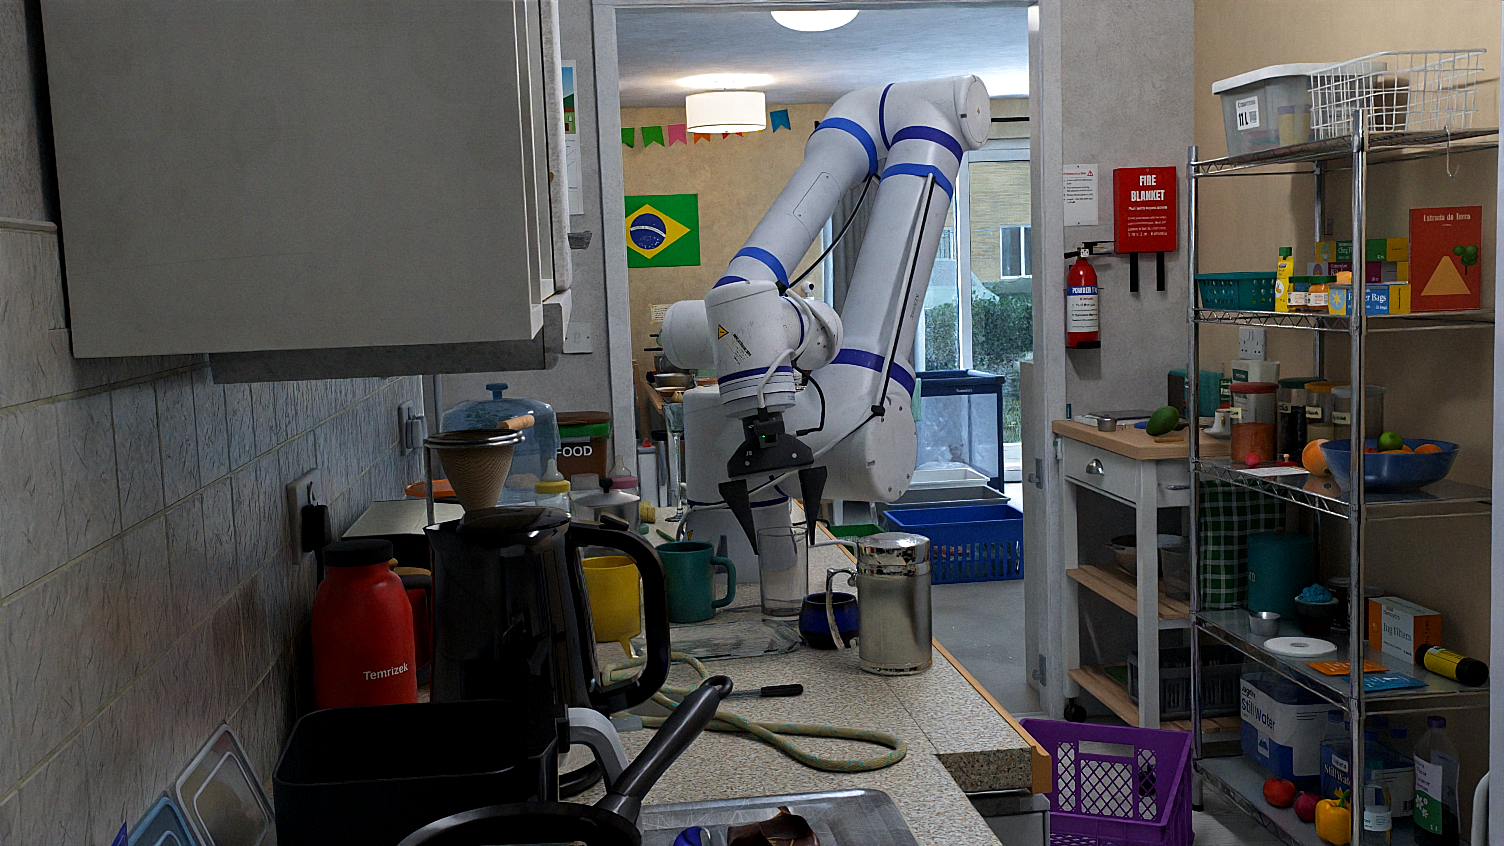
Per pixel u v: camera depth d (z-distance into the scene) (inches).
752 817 49.43
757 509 86.59
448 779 42.34
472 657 50.56
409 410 99.92
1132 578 161.79
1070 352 168.85
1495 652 80.20
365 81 36.05
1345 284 115.83
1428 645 119.03
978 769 55.18
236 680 50.59
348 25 35.87
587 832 39.70
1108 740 138.11
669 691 62.71
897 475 83.66
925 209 87.79
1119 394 170.07
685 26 226.57
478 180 36.61
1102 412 166.18
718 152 337.16
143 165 35.63
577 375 162.24
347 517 75.12
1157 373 170.37
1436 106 110.08
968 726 58.04
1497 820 80.90
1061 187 166.21
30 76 35.19
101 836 36.47
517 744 48.77
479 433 62.47
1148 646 145.14
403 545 69.30
